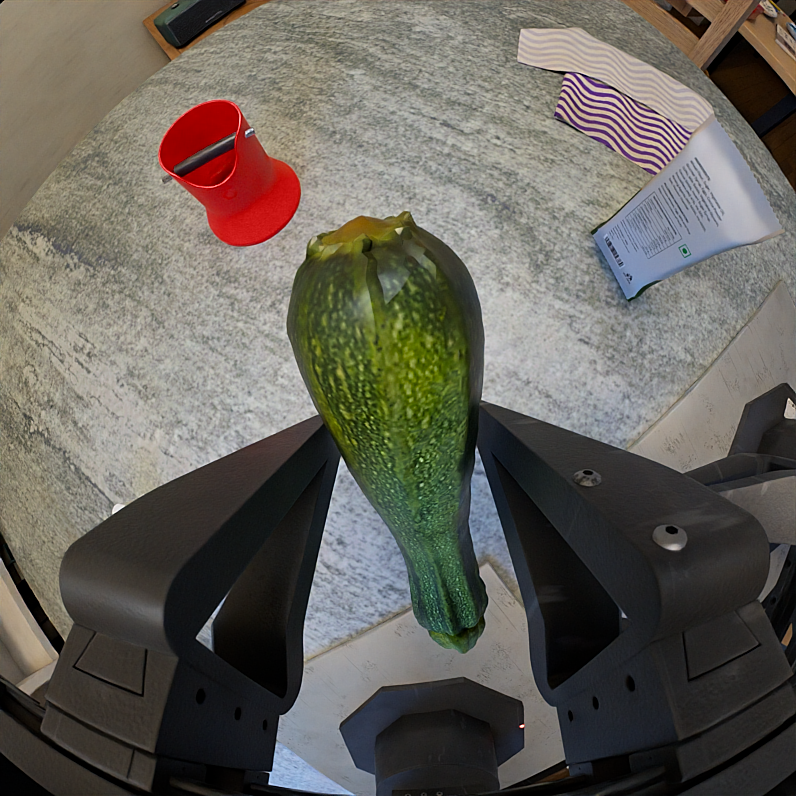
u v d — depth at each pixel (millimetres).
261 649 59
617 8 292
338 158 309
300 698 307
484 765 226
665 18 316
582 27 296
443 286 55
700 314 298
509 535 77
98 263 319
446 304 56
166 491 51
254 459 65
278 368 312
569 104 292
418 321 55
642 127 294
